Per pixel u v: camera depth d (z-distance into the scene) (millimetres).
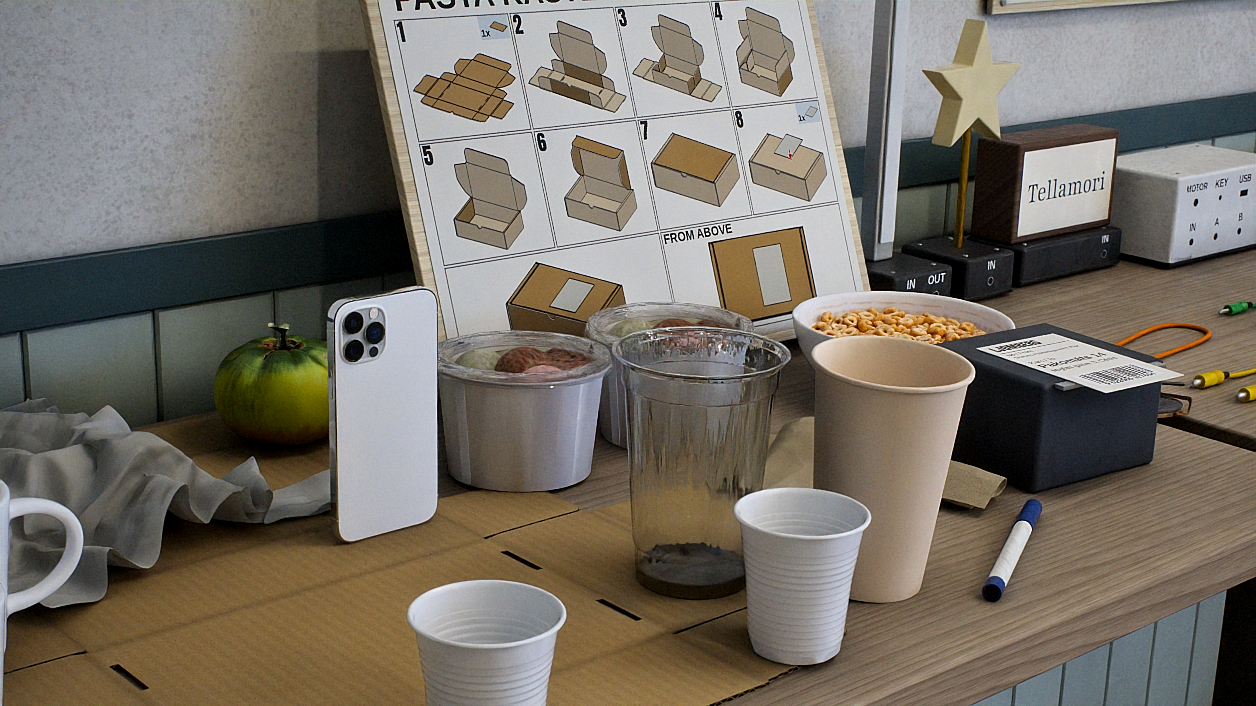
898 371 1049
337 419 1044
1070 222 1771
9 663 911
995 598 1023
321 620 969
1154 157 1889
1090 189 1780
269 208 1313
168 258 1260
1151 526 1142
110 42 1204
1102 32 1929
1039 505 1146
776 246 1477
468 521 1110
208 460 1200
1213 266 1831
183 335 1286
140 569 1027
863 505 943
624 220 1380
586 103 1369
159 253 1255
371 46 1260
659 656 939
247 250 1300
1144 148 2028
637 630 969
